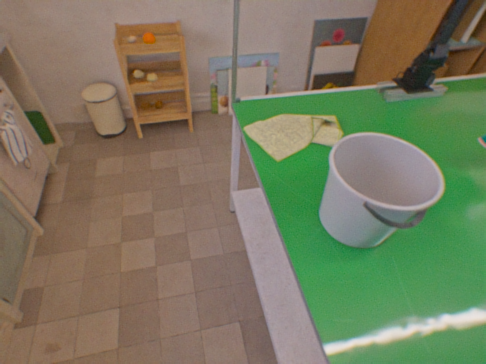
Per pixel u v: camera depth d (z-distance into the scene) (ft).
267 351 4.677
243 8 7.098
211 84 8.251
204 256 5.746
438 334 2.358
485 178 3.538
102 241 5.886
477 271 2.732
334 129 3.987
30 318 4.894
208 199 6.686
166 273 5.488
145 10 6.683
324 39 8.005
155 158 7.510
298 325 4.245
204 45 7.563
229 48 7.765
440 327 2.394
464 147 3.910
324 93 4.690
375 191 3.135
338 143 2.650
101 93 7.173
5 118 4.920
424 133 4.085
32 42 6.689
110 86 7.428
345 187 2.319
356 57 8.545
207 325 4.907
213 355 4.616
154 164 7.367
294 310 4.384
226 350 4.668
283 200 3.218
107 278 5.384
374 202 2.209
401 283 2.629
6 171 5.011
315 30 7.800
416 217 2.436
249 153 3.762
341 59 8.418
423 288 2.605
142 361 4.531
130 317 4.950
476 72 7.255
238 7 3.425
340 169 3.004
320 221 3.049
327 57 8.288
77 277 5.378
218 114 8.842
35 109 6.747
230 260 5.708
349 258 2.777
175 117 7.773
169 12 6.818
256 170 3.536
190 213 6.413
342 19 7.773
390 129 4.122
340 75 8.665
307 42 8.109
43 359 4.514
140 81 7.332
